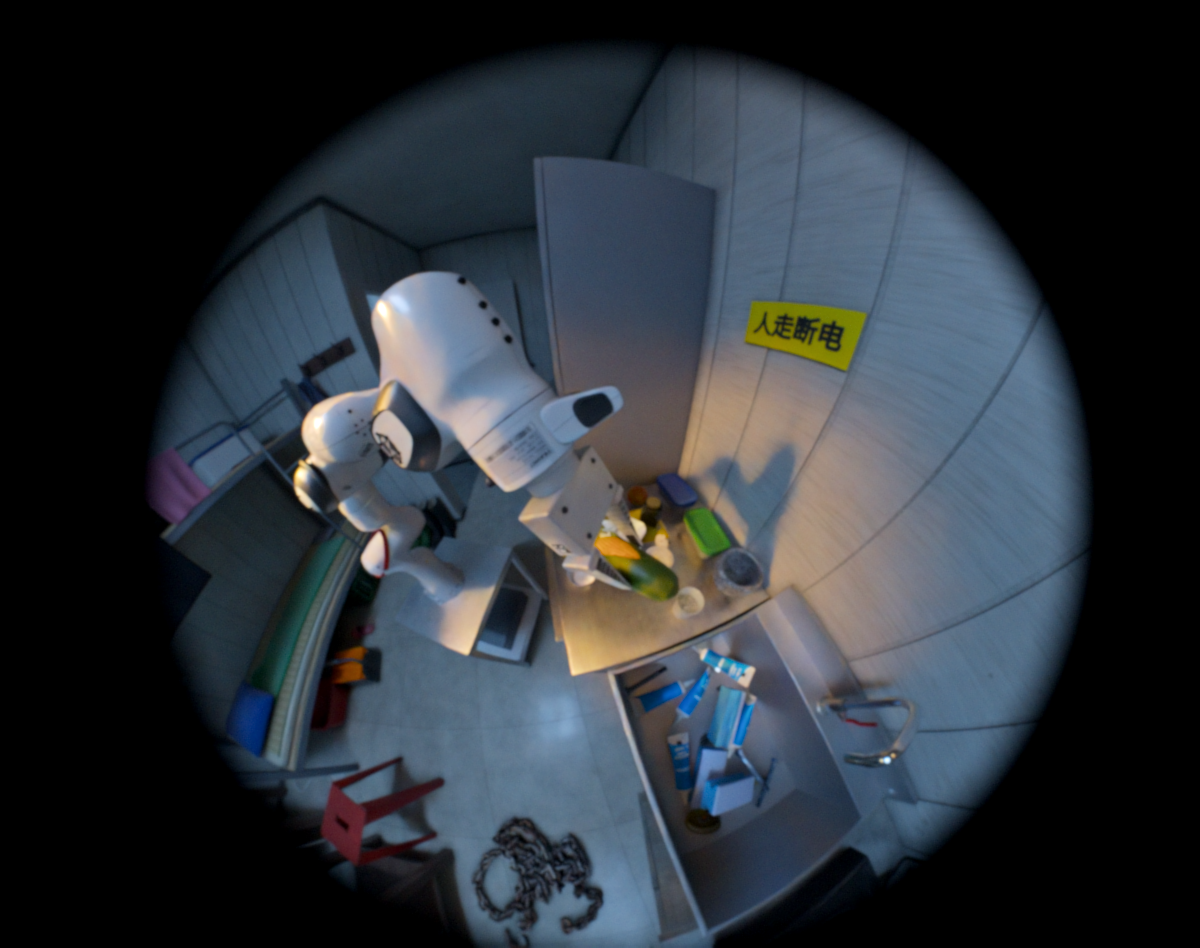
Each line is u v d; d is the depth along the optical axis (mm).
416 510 529
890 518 198
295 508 805
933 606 124
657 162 248
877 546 221
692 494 707
